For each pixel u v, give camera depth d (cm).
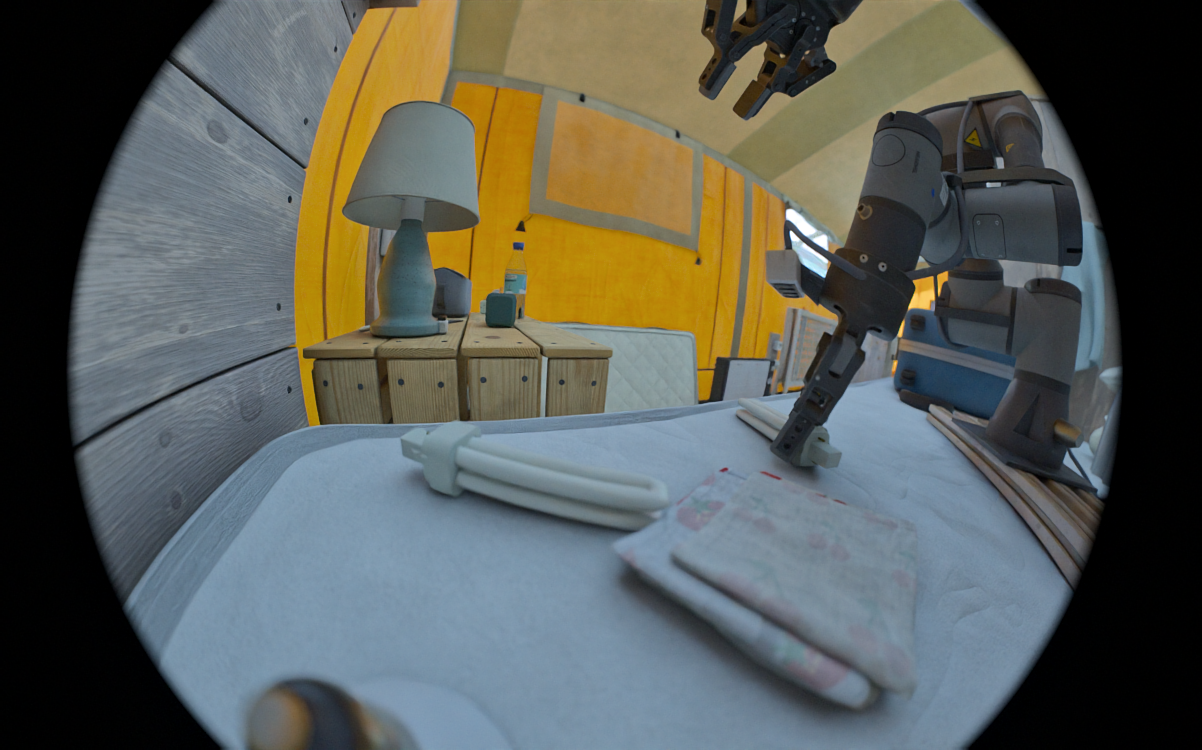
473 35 75.4
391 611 6.8
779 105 114.3
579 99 122.1
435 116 25.7
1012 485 8.1
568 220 139.5
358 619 5.9
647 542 10.6
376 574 8.1
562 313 152.3
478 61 91.1
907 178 10.4
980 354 32.2
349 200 24.6
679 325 186.0
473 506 13.6
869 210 13.5
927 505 12.3
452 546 10.7
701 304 189.1
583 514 13.0
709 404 35.6
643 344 165.9
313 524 9.1
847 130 115.1
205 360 8.7
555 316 151.1
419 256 34.1
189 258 6.1
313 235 32.6
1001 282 12.4
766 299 218.6
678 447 23.0
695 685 5.6
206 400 8.7
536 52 92.2
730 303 200.5
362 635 5.4
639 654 6.9
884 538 8.5
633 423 28.3
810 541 9.6
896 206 11.6
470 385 33.2
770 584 7.4
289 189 15.4
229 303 10.8
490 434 22.7
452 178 29.4
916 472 17.1
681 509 13.2
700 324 192.7
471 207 33.7
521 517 13.5
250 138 7.9
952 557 7.0
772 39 10.5
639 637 7.5
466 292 72.1
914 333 49.8
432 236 116.7
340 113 28.0
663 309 177.1
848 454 21.7
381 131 23.9
